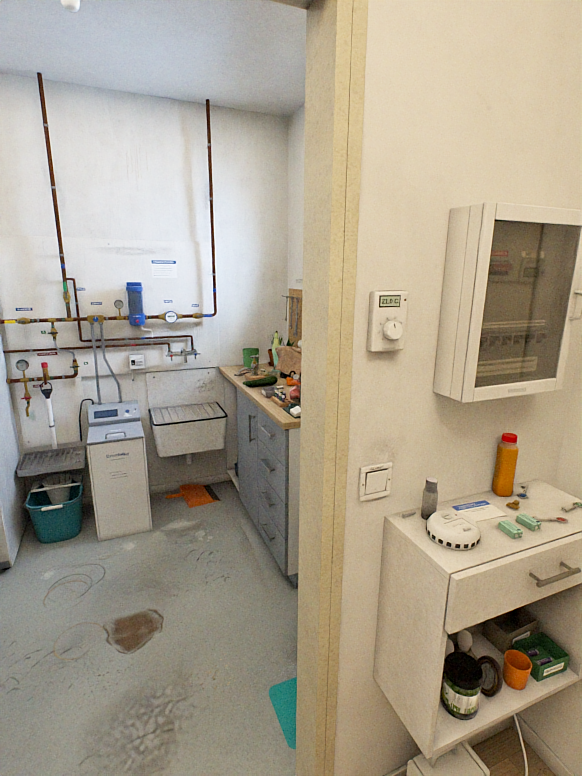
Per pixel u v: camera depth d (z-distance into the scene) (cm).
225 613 195.6
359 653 111.3
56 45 190.6
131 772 133.3
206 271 277.3
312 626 106.9
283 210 288.9
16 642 179.4
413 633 96.2
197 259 273.4
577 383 117.1
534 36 87.5
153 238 262.3
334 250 81.3
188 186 262.9
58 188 237.8
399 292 86.9
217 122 260.6
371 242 84.4
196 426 265.8
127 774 132.7
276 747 140.6
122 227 254.4
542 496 112.5
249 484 252.1
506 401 110.0
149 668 168.2
